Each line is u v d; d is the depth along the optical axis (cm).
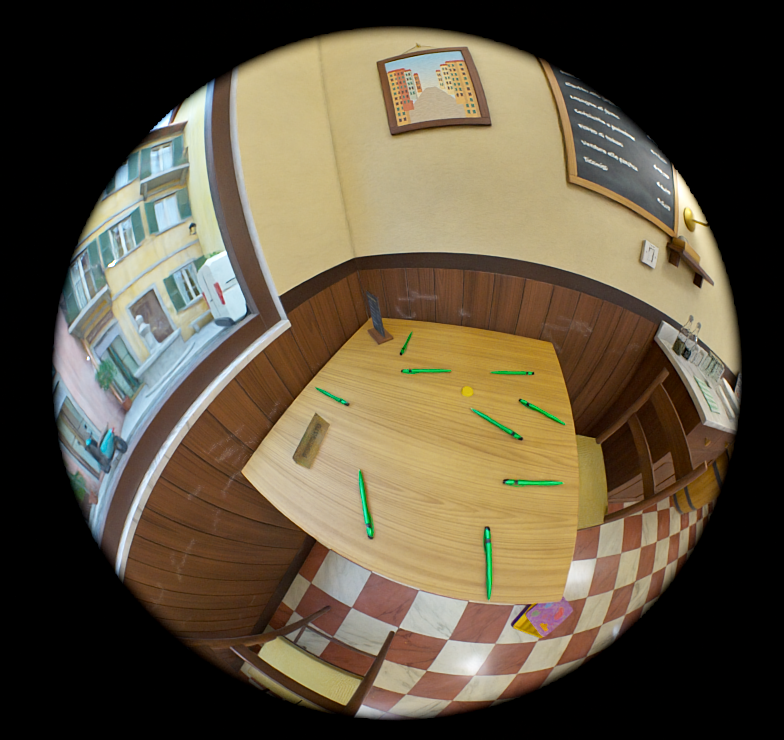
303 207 41.1
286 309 48.9
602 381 56.5
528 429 35.7
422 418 42.6
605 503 31.4
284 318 51.2
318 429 41.1
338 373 57.7
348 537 25.4
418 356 58.6
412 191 45.4
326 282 60.9
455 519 26.1
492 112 15.1
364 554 23.1
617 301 35.6
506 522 23.5
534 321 59.3
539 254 43.4
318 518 28.1
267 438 42.4
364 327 76.6
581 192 21.7
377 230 59.6
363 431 42.0
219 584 18.8
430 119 23.0
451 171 36.4
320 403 49.6
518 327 64.0
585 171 15.3
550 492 24.8
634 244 19.5
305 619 28.2
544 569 14.6
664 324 22.6
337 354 65.2
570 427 33.0
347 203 54.4
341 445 39.8
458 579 18.0
